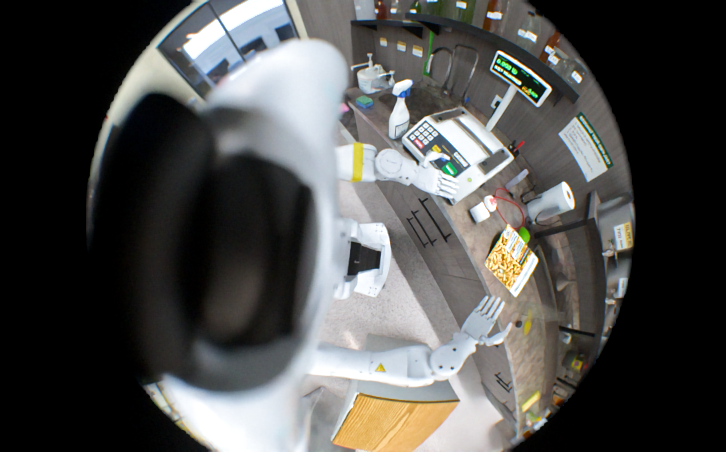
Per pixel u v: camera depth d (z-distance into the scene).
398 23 0.350
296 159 0.081
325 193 0.117
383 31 0.602
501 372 0.358
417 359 0.226
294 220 0.099
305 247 0.096
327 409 0.706
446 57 0.469
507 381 0.279
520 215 0.445
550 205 0.301
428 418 0.297
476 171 0.407
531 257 0.354
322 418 0.572
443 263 0.818
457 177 0.453
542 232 0.350
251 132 0.056
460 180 0.446
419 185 0.405
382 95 0.740
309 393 0.955
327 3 0.320
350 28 0.592
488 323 0.244
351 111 1.276
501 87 0.342
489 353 0.504
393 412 0.355
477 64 0.356
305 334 0.087
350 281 0.336
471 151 0.425
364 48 0.818
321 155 0.081
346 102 1.340
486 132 0.442
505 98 0.266
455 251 0.612
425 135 0.502
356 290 0.956
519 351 0.265
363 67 1.020
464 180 0.437
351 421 0.349
